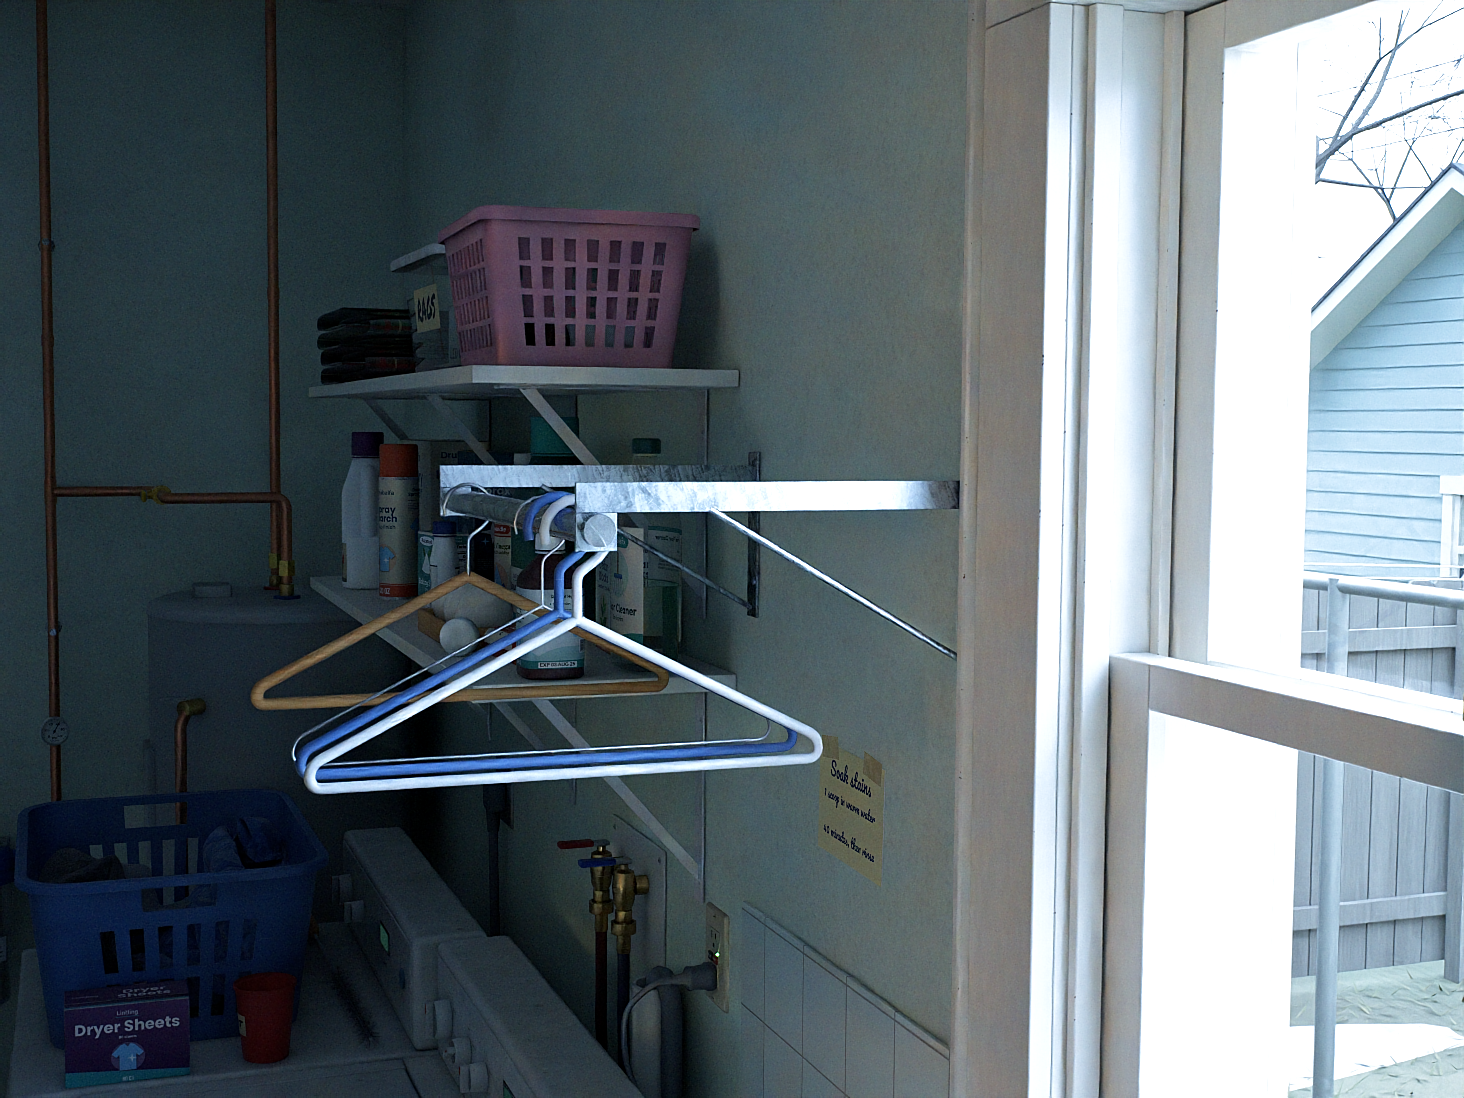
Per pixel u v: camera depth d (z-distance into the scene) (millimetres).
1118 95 1311
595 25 2494
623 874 2292
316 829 3388
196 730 3367
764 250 1899
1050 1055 1361
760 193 1907
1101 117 1307
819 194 1756
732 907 2027
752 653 1953
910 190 1566
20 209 3691
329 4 3878
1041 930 1351
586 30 2537
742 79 1952
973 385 1411
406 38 3892
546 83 2755
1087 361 1319
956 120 1482
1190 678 1251
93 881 2543
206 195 3816
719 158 2026
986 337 1398
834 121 1719
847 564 1708
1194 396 1327
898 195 1589
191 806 3141
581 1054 2115
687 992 2183
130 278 3775
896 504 1411
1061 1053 1364
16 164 3683
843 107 1698
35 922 2564
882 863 1642
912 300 1566
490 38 3116
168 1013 2486
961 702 1428
